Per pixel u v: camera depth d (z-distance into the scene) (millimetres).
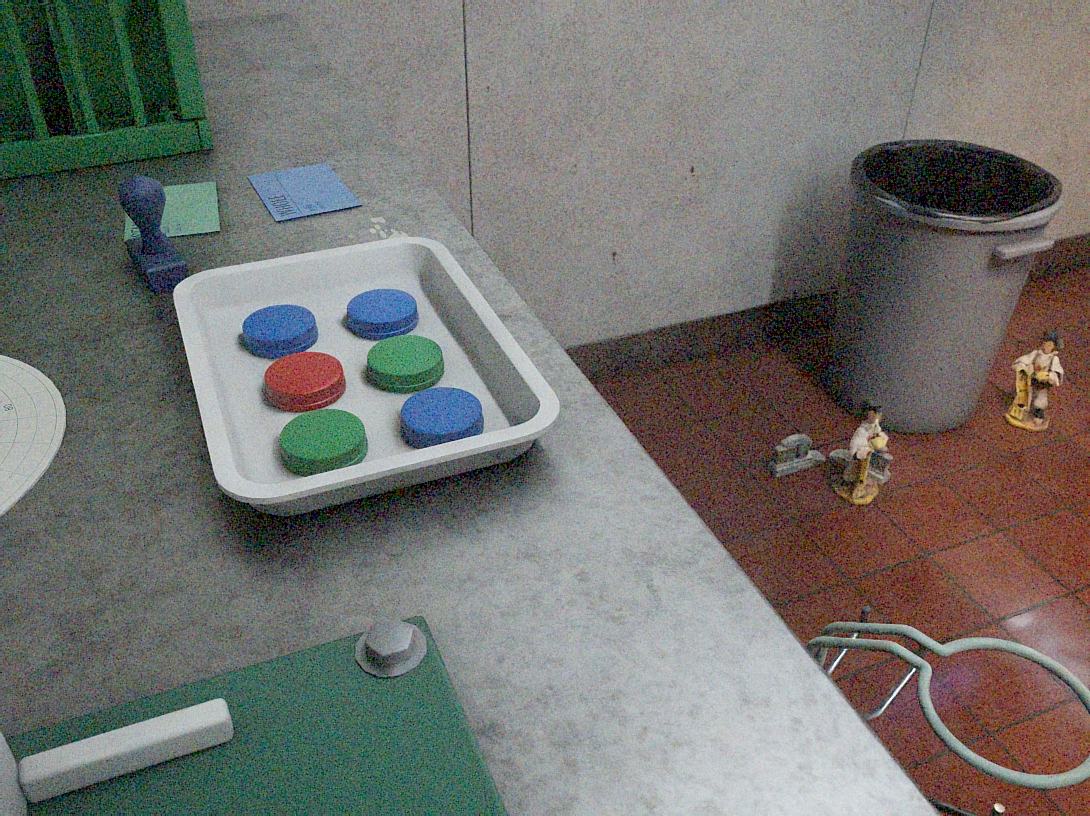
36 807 372
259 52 1214
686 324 2062
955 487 1785
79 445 574
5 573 490
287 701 411
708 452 1865
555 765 403
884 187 1903
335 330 674
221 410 556
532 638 458
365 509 530
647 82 1725
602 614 470
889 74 1920
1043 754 1332
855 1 1801
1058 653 1474
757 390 2033
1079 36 2058
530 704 428
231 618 467
